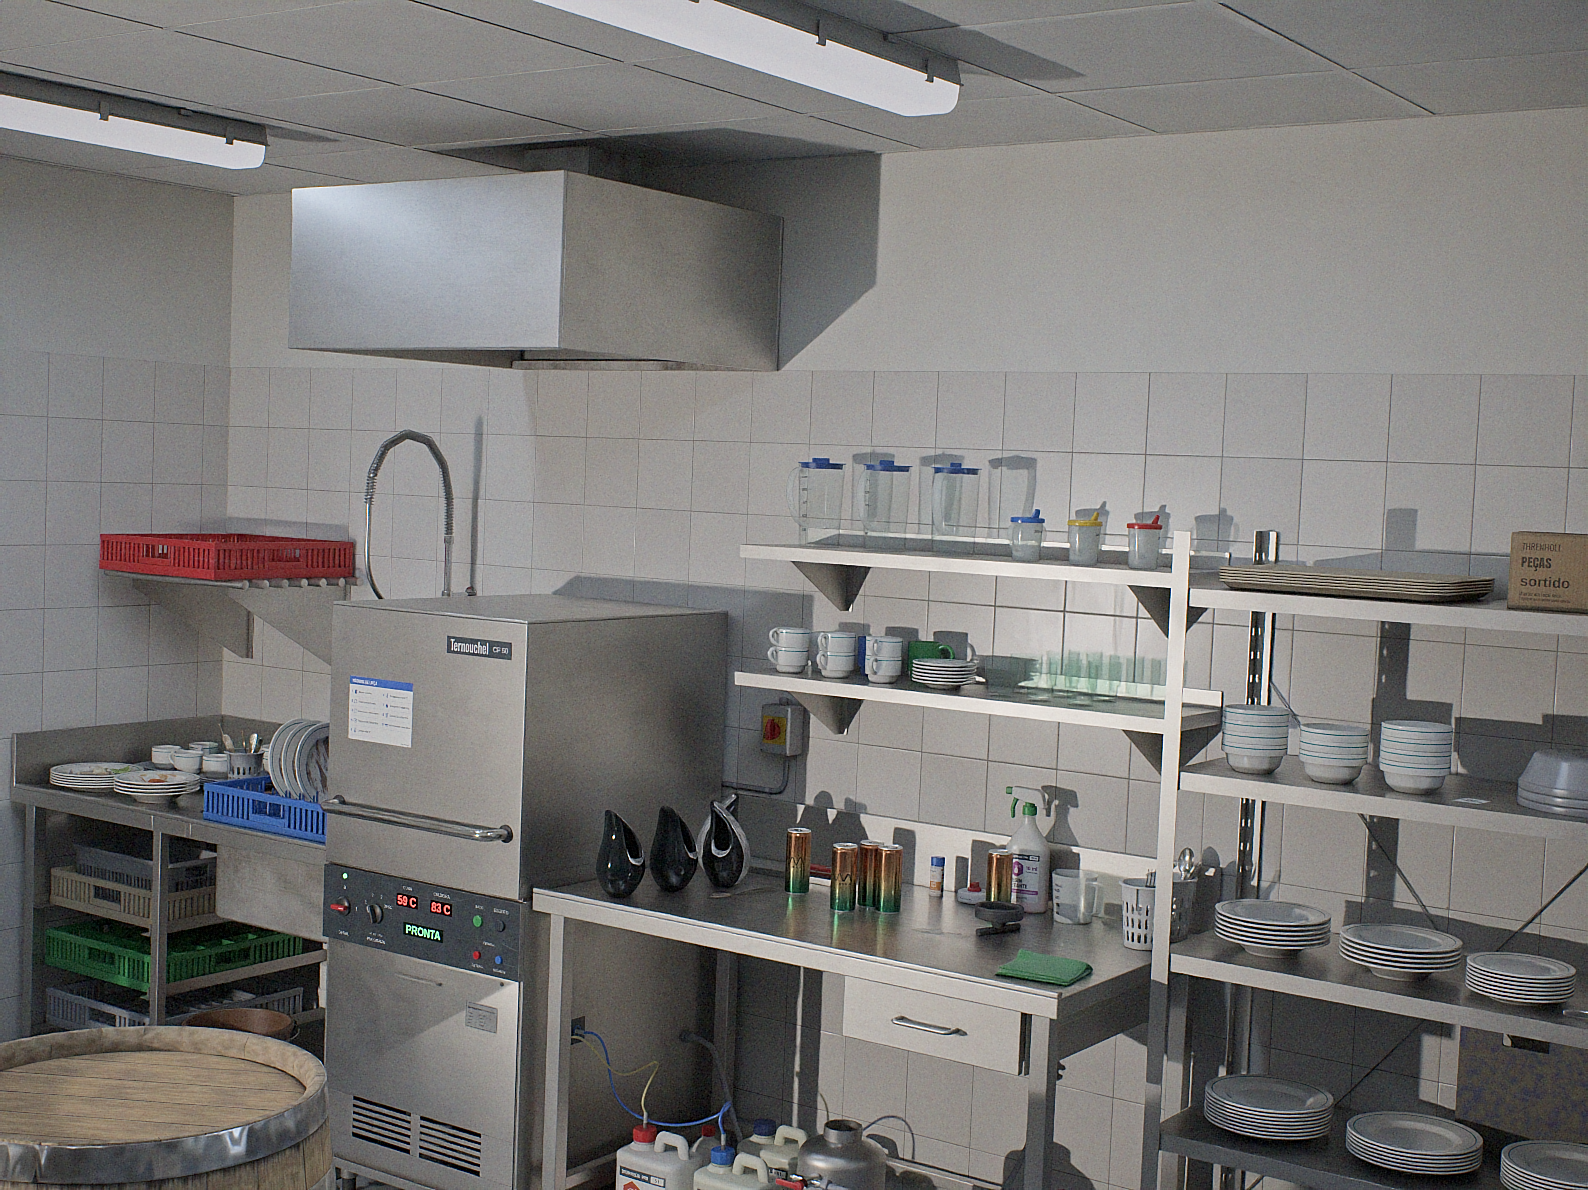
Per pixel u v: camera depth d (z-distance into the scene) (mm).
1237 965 3965
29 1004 5763
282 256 6131
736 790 5194
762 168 5106
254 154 4844
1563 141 3998
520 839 4584
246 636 6248
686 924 4359
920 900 4697
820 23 3390
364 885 4879
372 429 5928
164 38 3882
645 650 4899
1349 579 3850
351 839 4898
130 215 5951
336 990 4962
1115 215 4554
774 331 5066
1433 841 4179
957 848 4803
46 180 5719
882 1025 4113
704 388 5228
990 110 4286
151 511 6081
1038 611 4690
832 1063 5051
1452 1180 3854
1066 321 4630
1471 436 4115
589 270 4491
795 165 5048
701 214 4799
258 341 6202
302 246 4881
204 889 5595
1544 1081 3957
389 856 4824
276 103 4556
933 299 4830
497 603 5063
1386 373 4211
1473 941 4137
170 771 5714
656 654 4935
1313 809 4324
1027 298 4686
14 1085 3167
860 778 4982
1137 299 4528
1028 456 4695
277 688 6192
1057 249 4639
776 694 5121
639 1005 4962
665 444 5306
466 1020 4712
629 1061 4945
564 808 4698
